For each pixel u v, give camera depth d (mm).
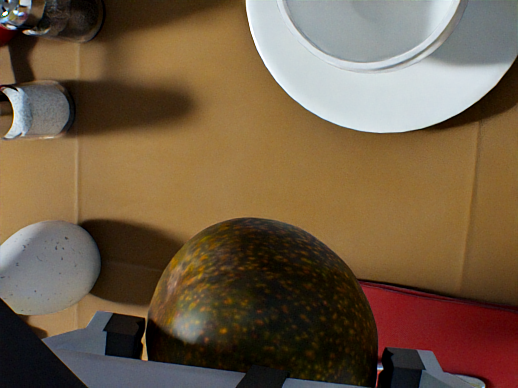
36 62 472
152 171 455
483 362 393
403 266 412
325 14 379
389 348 209
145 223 462
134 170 459
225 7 424
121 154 461
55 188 481
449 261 403
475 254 398
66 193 479
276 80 400
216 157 440
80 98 465
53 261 421
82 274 438
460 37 374
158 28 440
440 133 395
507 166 386
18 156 487
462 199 396
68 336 187
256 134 429
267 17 399
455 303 394
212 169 442
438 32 318
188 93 440
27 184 488
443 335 398
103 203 470
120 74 453
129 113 455
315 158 420
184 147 446
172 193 453
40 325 501
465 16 372
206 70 434
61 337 185
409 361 201
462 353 396
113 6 448
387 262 415
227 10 424
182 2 433
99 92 460
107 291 479
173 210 454
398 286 414
